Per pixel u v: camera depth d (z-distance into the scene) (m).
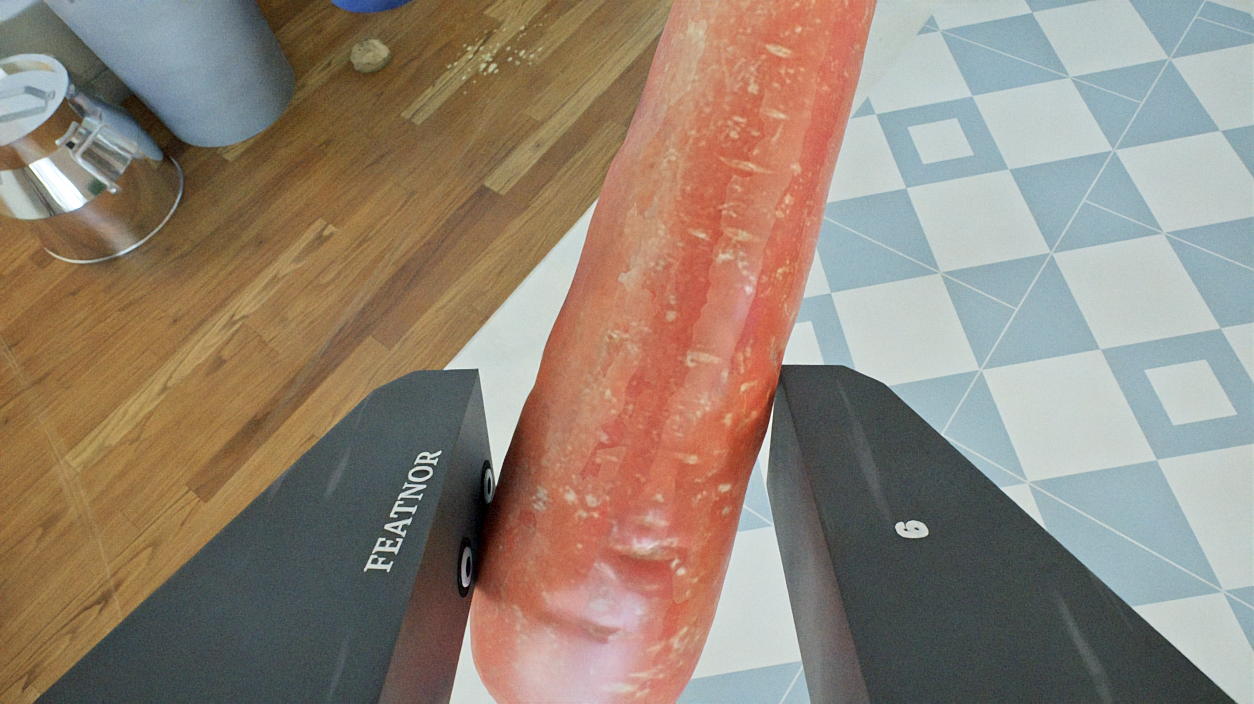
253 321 1.485
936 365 0.316
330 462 0.105
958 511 0.095
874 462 0.102
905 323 0.326
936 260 0.339
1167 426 0.294
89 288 1.565
